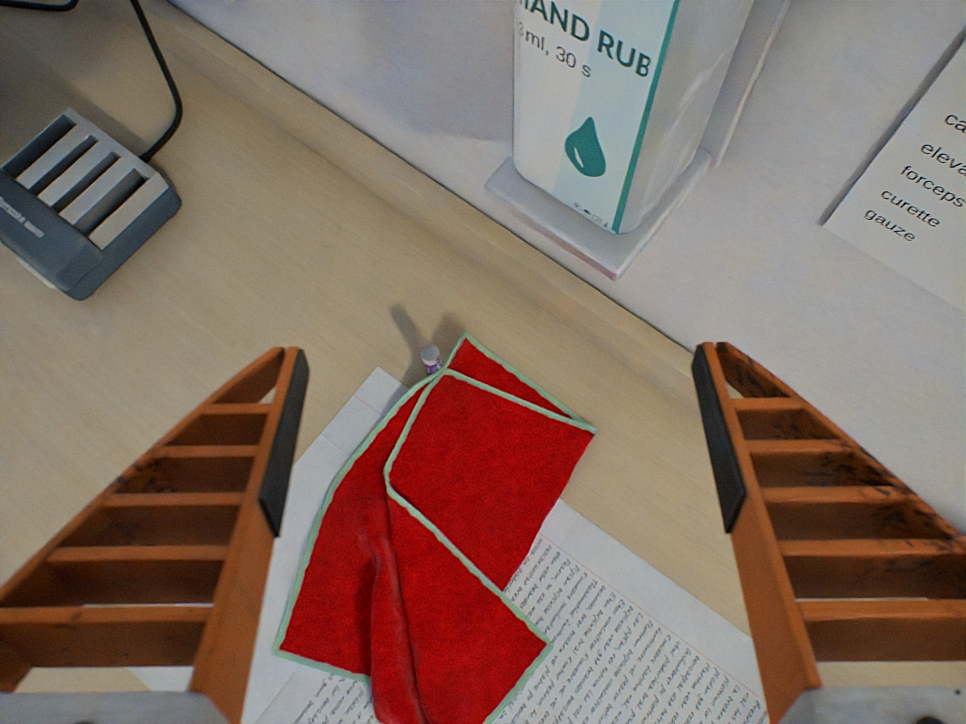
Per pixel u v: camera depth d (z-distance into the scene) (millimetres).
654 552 595
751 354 535
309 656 571
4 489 622
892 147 320
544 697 561
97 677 572
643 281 552
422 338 660
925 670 562
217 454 128
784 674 106
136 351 662
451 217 636
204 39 701
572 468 610
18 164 667
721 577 588
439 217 653
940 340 397
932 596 122
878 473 123
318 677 568
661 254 508
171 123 743
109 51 774
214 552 114
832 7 290
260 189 715
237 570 112
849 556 113
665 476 615
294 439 140
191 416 134
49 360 660
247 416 136
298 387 143
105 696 98
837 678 562
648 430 628
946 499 518
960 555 113
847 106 320
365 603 583
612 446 624
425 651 556
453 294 674
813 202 378
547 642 569
